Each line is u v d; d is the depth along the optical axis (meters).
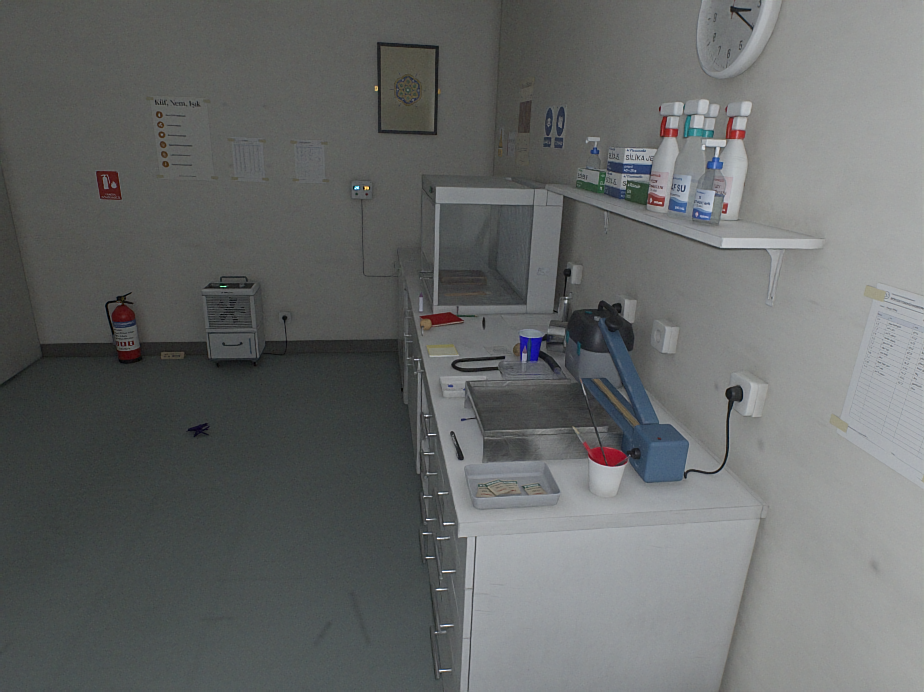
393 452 3.273
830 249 1.155
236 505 2.763
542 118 3.106
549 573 1.320
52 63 3.802
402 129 4.229
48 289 4.258
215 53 3.913
